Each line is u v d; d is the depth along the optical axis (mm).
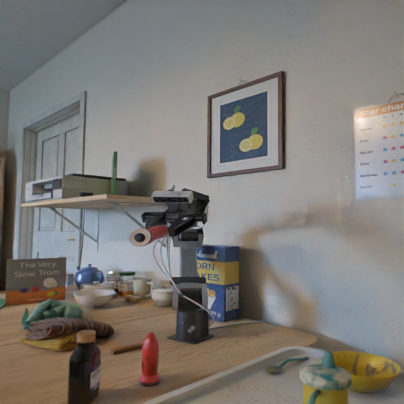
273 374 722
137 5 1837
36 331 950
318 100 1100
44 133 2813
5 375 728
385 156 950
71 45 2361
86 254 2058
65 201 1474
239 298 1269
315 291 1071
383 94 968
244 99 1295
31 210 2858
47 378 716
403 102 927
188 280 1028
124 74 1885
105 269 1905
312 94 1116
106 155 1966
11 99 3161
